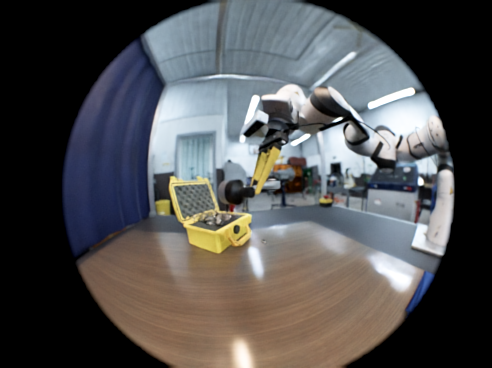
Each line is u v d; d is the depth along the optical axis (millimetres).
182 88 2591
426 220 815
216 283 189
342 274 176
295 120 268
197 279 192
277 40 1387
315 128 308
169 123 2672
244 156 9694
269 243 366
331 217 566
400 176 567
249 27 921
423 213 1164
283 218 626
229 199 173
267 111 258
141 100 365
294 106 265
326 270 204
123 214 374
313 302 129
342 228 411
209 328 84
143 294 98
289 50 1730
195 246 333
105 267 86
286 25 785
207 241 311
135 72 179
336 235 359
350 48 863
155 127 587
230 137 9352
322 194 927
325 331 66
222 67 2425
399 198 547
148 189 613
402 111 1634
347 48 924
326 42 1045
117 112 217
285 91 271
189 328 74
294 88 276
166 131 2680
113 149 269
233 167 3376
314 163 9176
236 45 1562
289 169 3947
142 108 414
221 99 2940
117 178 331
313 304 125
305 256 274
